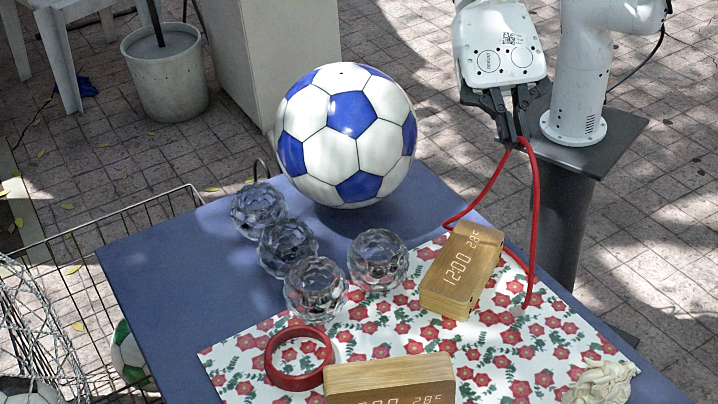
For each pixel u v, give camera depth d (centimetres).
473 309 97.7
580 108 130.6
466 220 105.1
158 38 264.9
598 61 124.3
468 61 83.5
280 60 251.7
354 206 105.7
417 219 112.3
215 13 257.3
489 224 110.5
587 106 130.3
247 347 94.8
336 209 115.1
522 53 83.9
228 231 112.5
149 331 98.2
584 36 121.9
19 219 236.9
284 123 101.7
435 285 95.8
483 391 87.8
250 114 267.8
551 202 144.7
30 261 221.9
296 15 245.1
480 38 83.9
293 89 103.4
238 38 245.2
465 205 114.1
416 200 115.7
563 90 130.1
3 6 284.1
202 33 324.5
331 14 252.4
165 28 278.7
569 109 131.4
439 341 93.9
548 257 154.3
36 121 281.4
